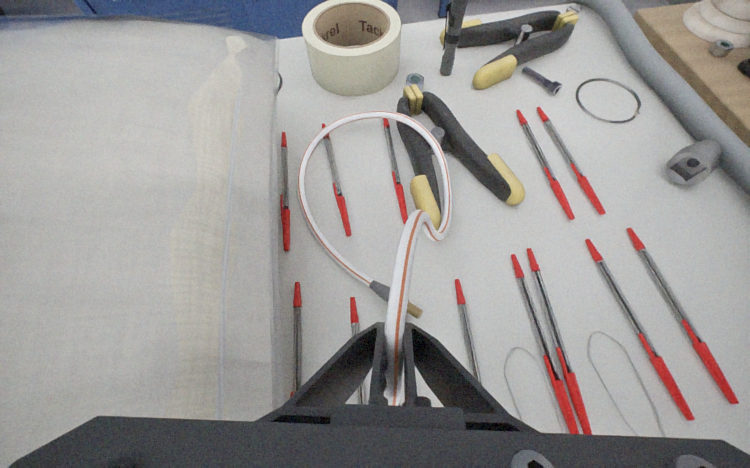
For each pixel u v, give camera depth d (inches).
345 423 2.08
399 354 4.30
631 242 10.30
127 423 1.99
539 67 14.21
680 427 8.00
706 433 7.93
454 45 12.76
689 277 9.75
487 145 12.23
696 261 9.98
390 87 13.78
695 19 16.30
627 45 13.87
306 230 10.68
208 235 5.83
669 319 9.19
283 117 13.07
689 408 7.96
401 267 4.36
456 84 13.80
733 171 10.88
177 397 4.53
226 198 6.62
